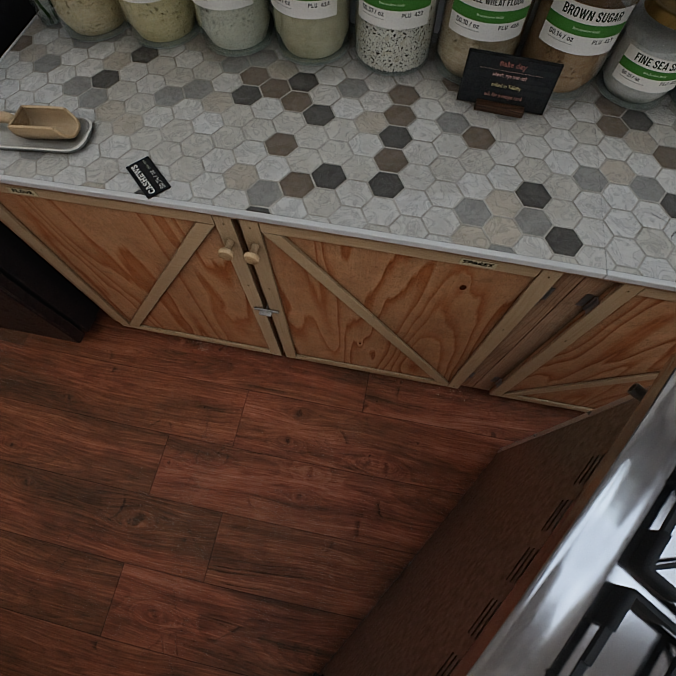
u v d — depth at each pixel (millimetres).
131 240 891
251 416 1358
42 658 1095
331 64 845
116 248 937
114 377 1409
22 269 1081
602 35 686
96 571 1181
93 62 855
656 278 647
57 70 847
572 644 437
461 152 750
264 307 1064
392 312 961
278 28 813
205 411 1364
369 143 758
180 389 1393
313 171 732
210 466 1297
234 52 853
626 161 743
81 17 835
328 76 831
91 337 1467
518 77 738
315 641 1116
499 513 846
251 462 1301
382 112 790
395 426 1344
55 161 746
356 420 1352
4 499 1256
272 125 777
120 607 1146
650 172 733
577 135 768
